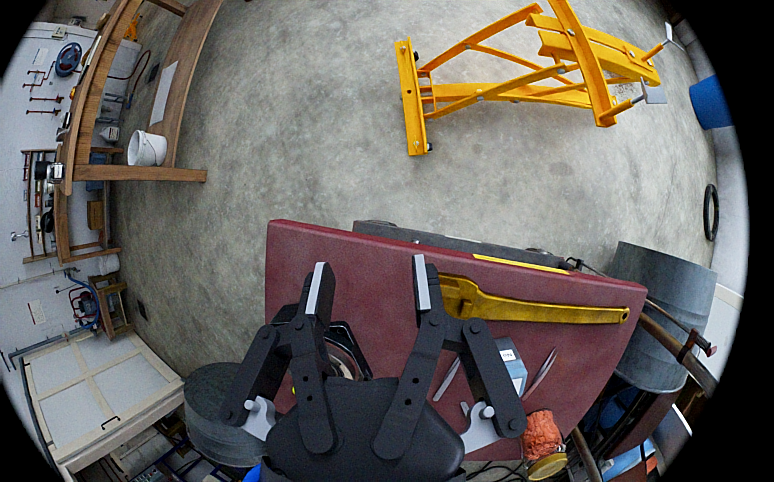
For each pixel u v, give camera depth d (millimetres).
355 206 986
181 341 1561
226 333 1329
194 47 923
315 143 1005
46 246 962
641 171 561
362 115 933
